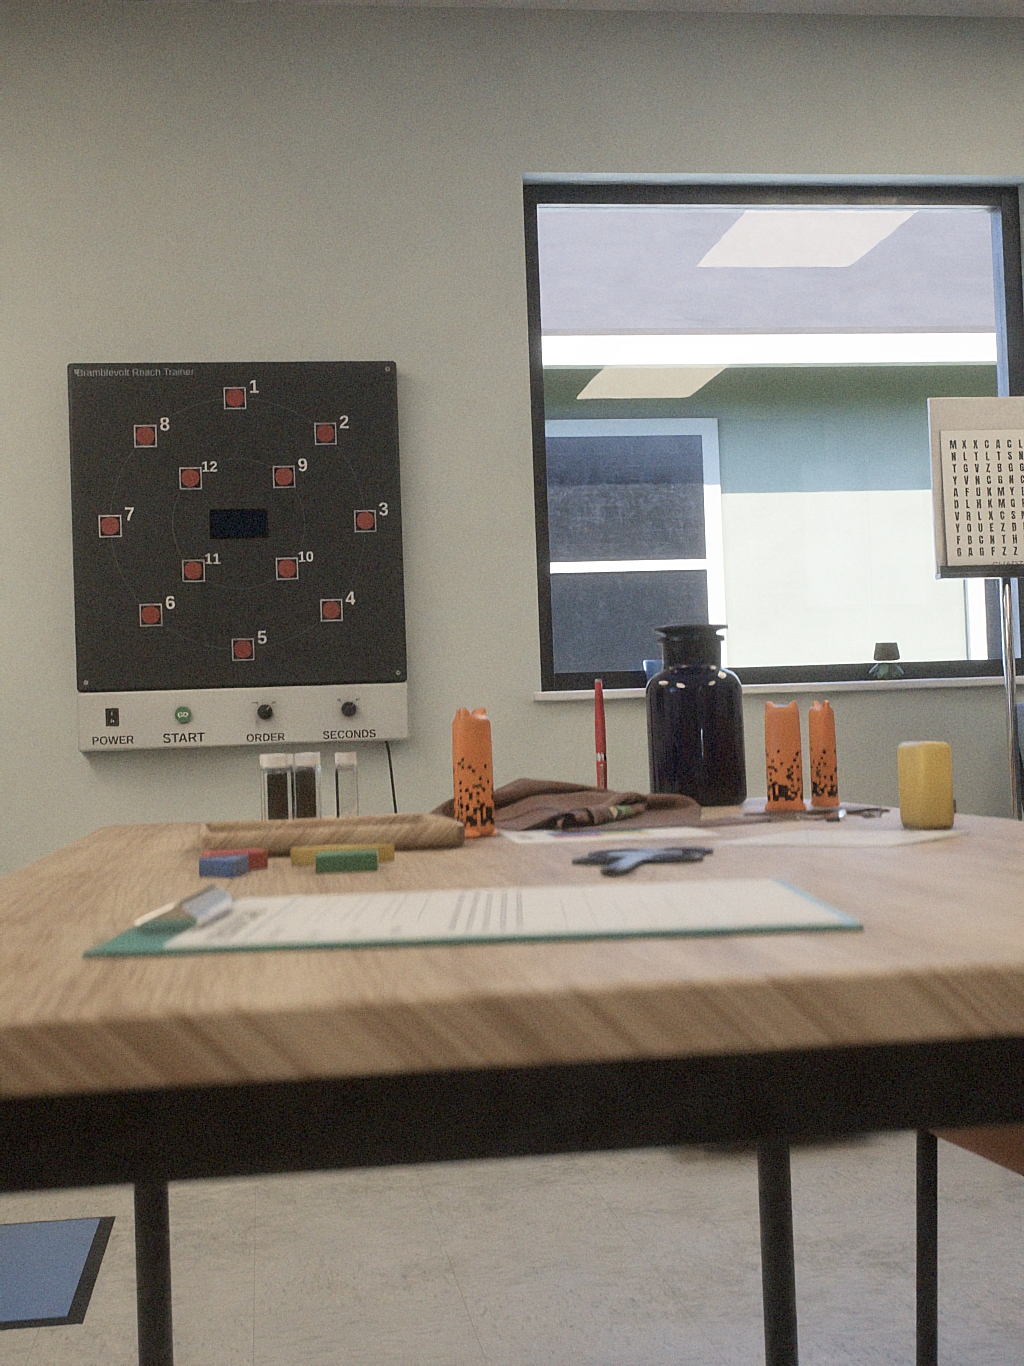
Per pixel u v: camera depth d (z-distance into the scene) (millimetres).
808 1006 616
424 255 3997
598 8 4062
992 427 3799
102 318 3897
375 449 3912
